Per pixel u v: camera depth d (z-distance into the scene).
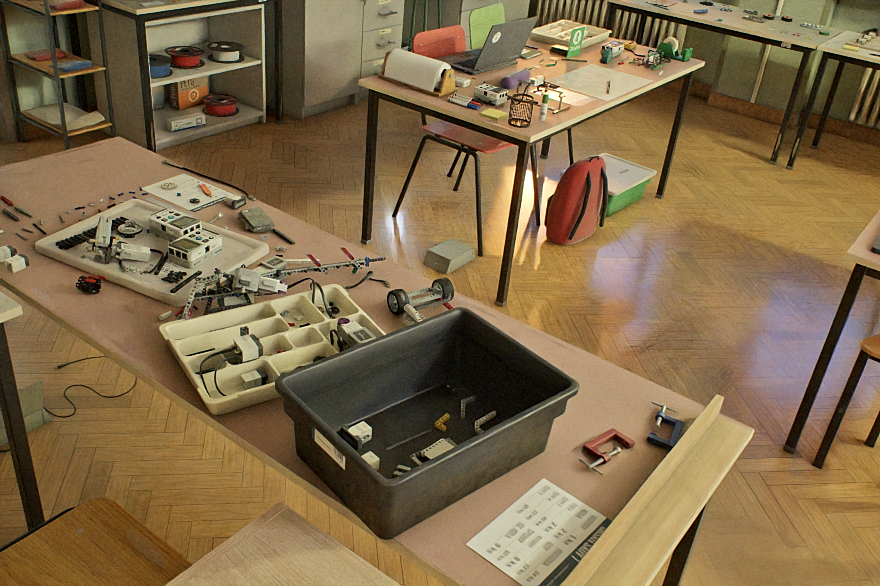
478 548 1.287
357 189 4.135
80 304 1.762
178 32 4.652
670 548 1.326
